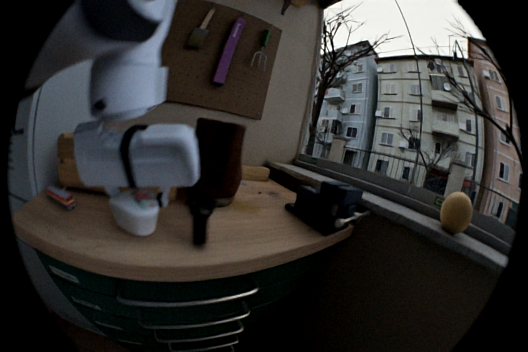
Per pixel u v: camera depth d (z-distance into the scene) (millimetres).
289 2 507
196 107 530
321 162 689
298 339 469
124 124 392
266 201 388
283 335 543
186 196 302
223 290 206
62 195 76
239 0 405
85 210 113
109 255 85
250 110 628
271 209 343
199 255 151
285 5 510
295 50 652
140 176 142
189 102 495
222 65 479
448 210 143
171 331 173
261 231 241
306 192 336
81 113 177
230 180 254
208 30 413
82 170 94
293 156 839
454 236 113
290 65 669
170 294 157
